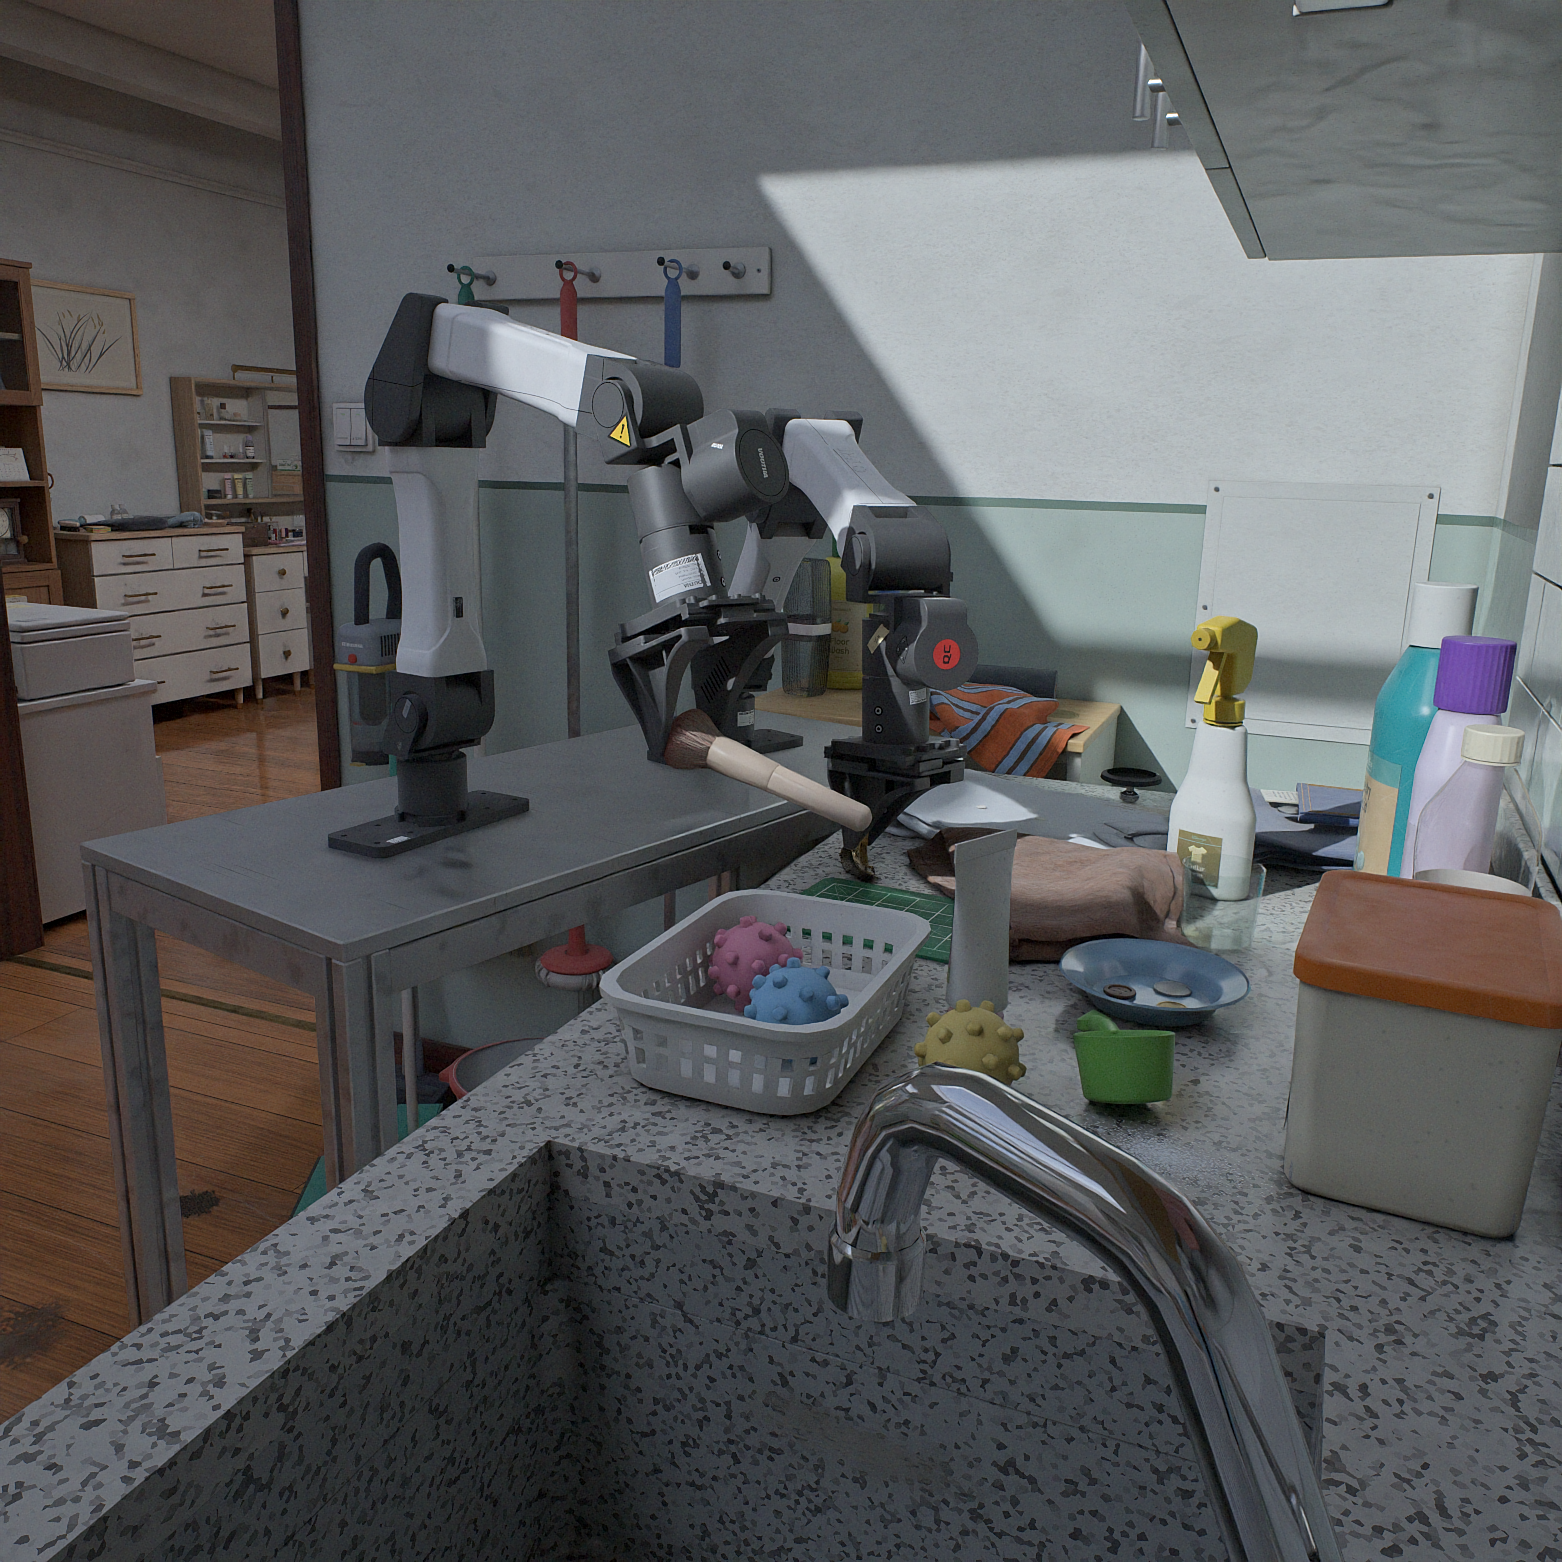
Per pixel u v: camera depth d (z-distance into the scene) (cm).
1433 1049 61.6
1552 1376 53.4
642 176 213.3
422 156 227.8
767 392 212.9
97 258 581.7
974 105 191.7
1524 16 59.0
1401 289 176.1
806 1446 67.2
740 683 99.9
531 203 221.8
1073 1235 29.4
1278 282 181.5
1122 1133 71.9
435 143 226.3
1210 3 58.4
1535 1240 62.8
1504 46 63.2
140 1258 123.2
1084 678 203.0
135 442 610.7
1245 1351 27.3
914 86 194.4
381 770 259.5
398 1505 60.5
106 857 113.2
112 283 590.0
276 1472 52.7
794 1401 67.0
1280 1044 83.4
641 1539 72.5
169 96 536.0
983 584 206.0
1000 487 201.8
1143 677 199.6
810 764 151.9
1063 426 196.4
